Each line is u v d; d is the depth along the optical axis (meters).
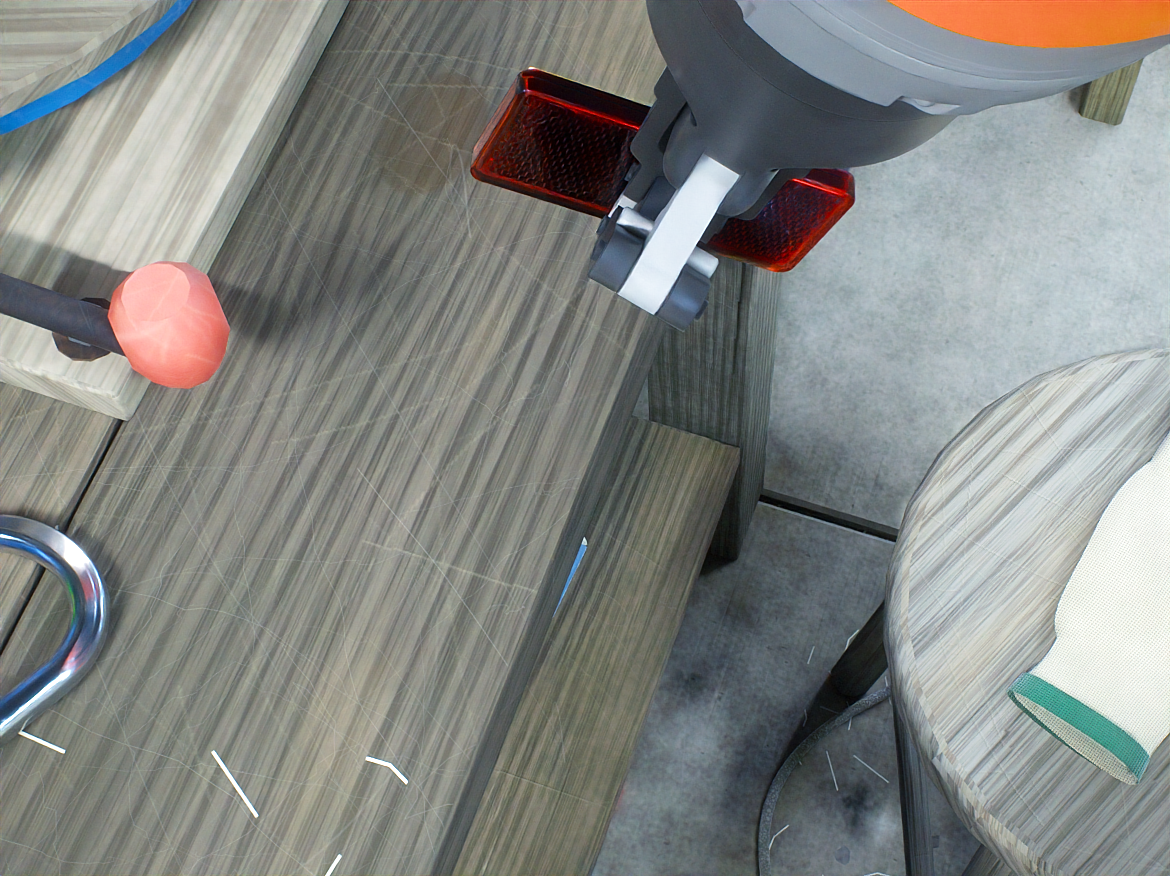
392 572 0.595
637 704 1.199
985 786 0.912
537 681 1.209
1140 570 0.934
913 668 0.941
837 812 1.365
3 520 0.597
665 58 0.377
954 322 1.548
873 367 1.531
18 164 0.650
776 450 1.500
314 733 0.571
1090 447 0.993
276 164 0.668
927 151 1.626
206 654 0.584
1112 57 0.286
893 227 1.592
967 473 0.989
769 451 1.500
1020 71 0.289
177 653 0.585
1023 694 0.912
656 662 1.212
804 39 0.305
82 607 0.580
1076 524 0.973
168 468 0.615
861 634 1.306
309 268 0.648
